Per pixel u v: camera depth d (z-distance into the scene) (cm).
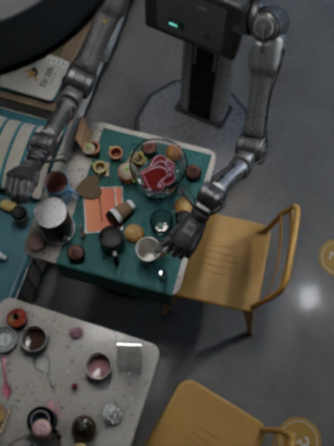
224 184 208.7
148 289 237.8
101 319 309.4
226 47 223.7
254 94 219.3
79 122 262.0
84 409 222.7
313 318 309.7
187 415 251.5
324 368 301.4
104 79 356.2
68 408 222.9
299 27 368.4
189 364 302.0
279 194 332.2
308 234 324.6
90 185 250.9
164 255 237.8
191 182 252.6
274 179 335.2
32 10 64.0
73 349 229.9
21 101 298.6
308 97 352.3
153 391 297.7
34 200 282.5
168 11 220.6
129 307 311.4
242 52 362.5
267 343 305.4
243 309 265.6
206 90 293.0
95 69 231.2
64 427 220.7
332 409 294.9
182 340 305.9
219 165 309.5
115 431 220.2
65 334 231.8
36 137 213.8
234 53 225.4
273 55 210.5
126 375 226.8
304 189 333.2
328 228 325.7
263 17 205.5
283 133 344.6
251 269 272.1
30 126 285.6
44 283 315.6
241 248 275.6
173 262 241.2
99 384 225.7
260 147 222.7
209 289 269.0
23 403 223.4
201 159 256.1
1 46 64.7
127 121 347.0
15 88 296.9
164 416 250.7
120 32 367.1
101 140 259.1
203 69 279.1
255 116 221.6
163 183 240.2
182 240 207.8
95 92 353.3
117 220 240.9
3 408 222.8
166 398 296.6
